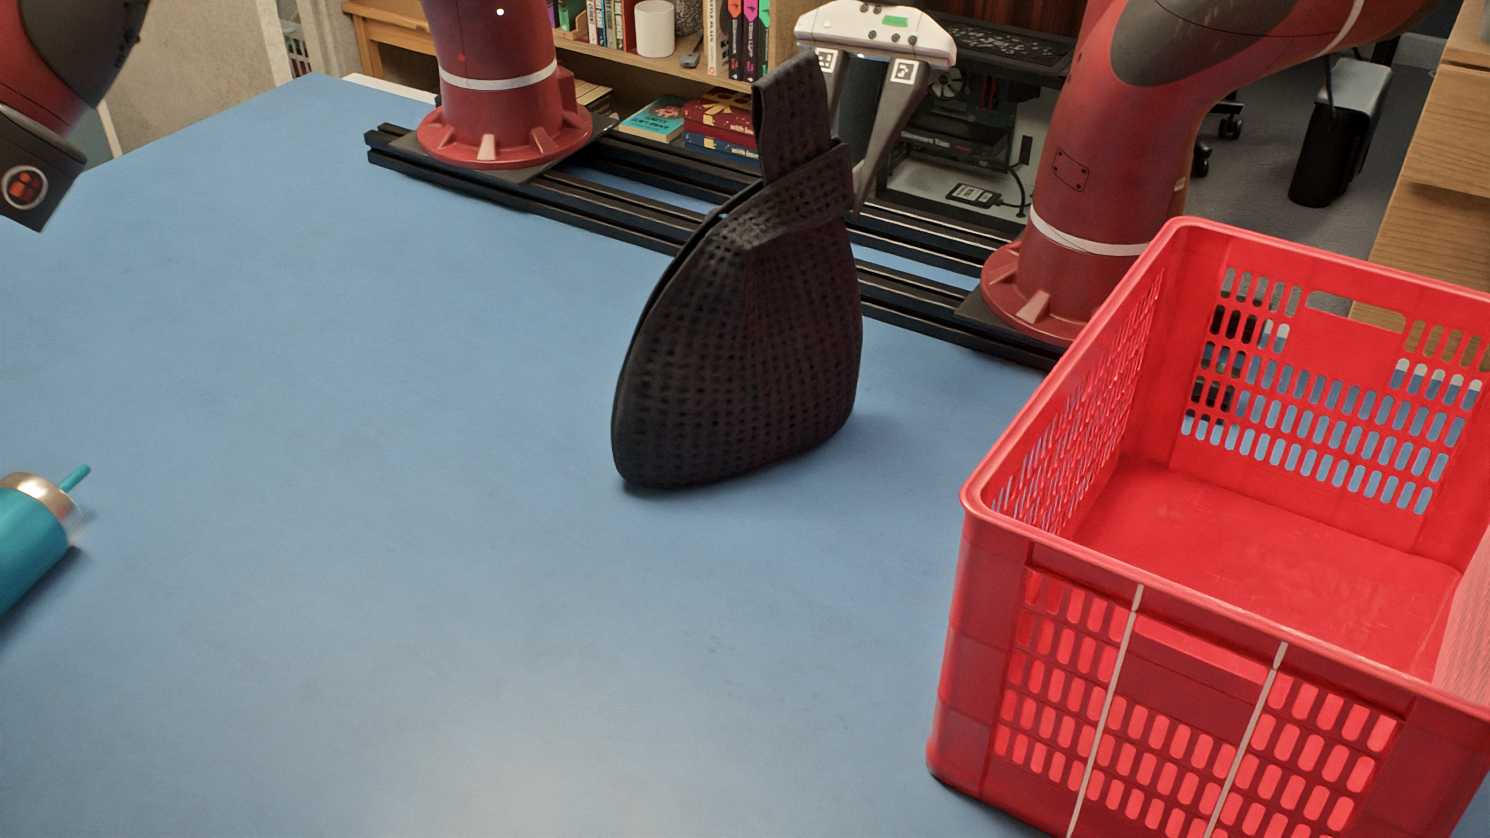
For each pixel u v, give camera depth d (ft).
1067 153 3.451
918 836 2.519
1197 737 2.166
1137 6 3.105
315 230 4.548
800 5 8.071
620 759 2.670
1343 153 9.402
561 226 4.574
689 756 2.677
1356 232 9.386
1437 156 5.154
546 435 3.574
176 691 2.819
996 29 8.600
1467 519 3.016
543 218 4.623
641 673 2.862
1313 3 2.968
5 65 2.082
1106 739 2.676
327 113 5.387
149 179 4.878
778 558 3.168
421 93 5.588
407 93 5.587
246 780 2.626
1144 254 2.869
